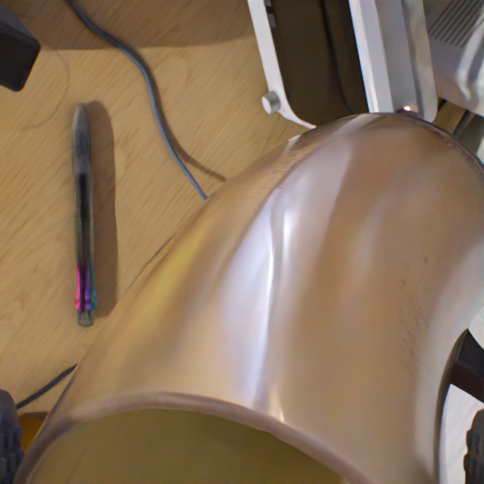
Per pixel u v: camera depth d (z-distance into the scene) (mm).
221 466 209
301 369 128
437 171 217
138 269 622
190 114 598
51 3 538
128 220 606
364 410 127
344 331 142
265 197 179
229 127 613
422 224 193
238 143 620
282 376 125
